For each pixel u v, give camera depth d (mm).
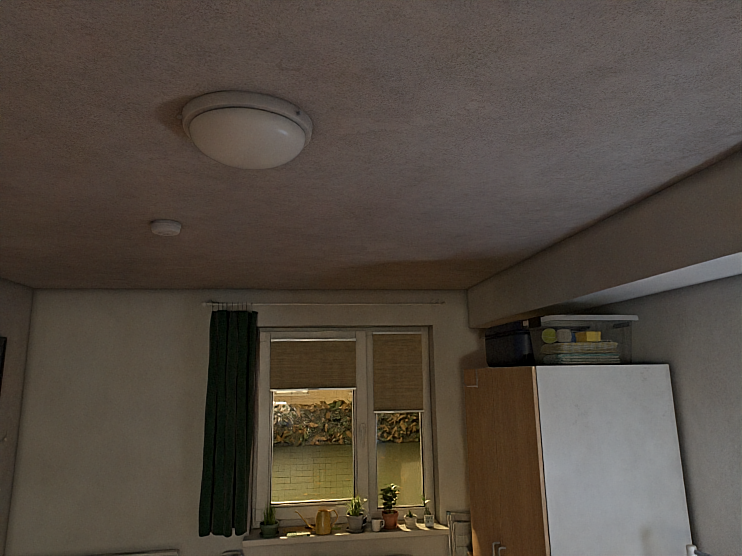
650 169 1647
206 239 2378
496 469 2479
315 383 3805
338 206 1943
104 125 1301
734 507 1892
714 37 1006
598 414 2105
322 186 1735
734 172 1541
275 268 3044
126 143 1400
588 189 1814
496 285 3360
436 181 1708
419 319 3875
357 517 3485
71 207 1912
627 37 996
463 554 3628
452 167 1595
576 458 2063
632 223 1997
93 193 1771
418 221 2153
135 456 3476
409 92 1167
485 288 3559
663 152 1522
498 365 2758
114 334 3590
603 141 1439
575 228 2305
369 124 1312
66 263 2821
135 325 3617
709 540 2005
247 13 909
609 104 1241
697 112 1292
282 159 1300
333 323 3790
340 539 3437
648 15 938
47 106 1210
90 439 3460
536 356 2484
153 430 3516
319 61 1048
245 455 3358
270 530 3418
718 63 1090
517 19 937
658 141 1448
